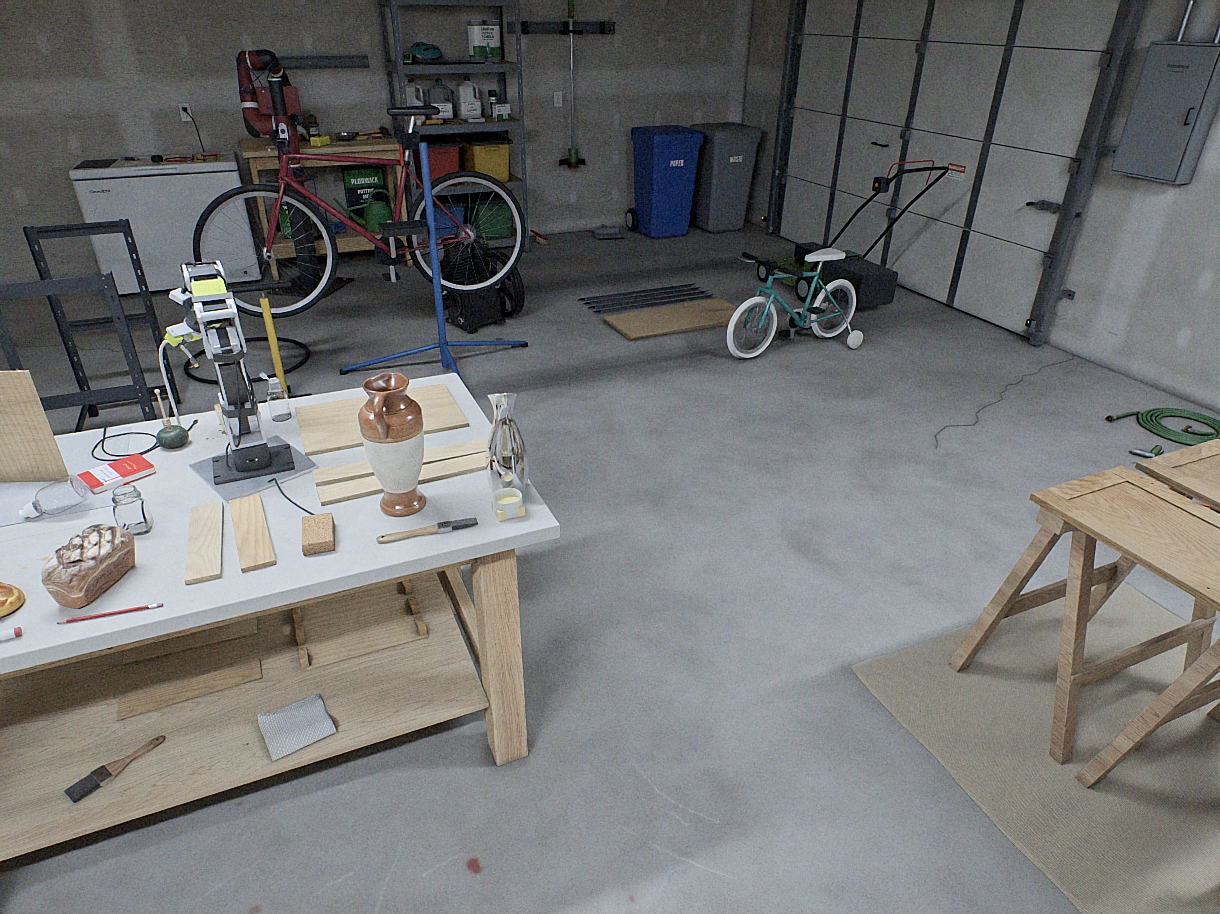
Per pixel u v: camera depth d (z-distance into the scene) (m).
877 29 5.574
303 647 2.205
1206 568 1.738
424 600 2.395
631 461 3.590
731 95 7.197
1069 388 4.328
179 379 4.313
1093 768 2.075
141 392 3.139
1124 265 4.376
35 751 1.901
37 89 5.208
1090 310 4.608
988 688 2.414
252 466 1.897
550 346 4.781
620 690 2.393
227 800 2.051
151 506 1.791
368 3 5.736
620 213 7.287
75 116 5.353
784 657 2.521
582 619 2.667
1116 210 4.358
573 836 1.972
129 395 3.126
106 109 5.403
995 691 2.403
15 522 1.726
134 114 5.479
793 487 3.411
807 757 2.187
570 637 2.591
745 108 7.277
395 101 6.102
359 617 2.317
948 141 5.209
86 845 1.938
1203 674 1.760
